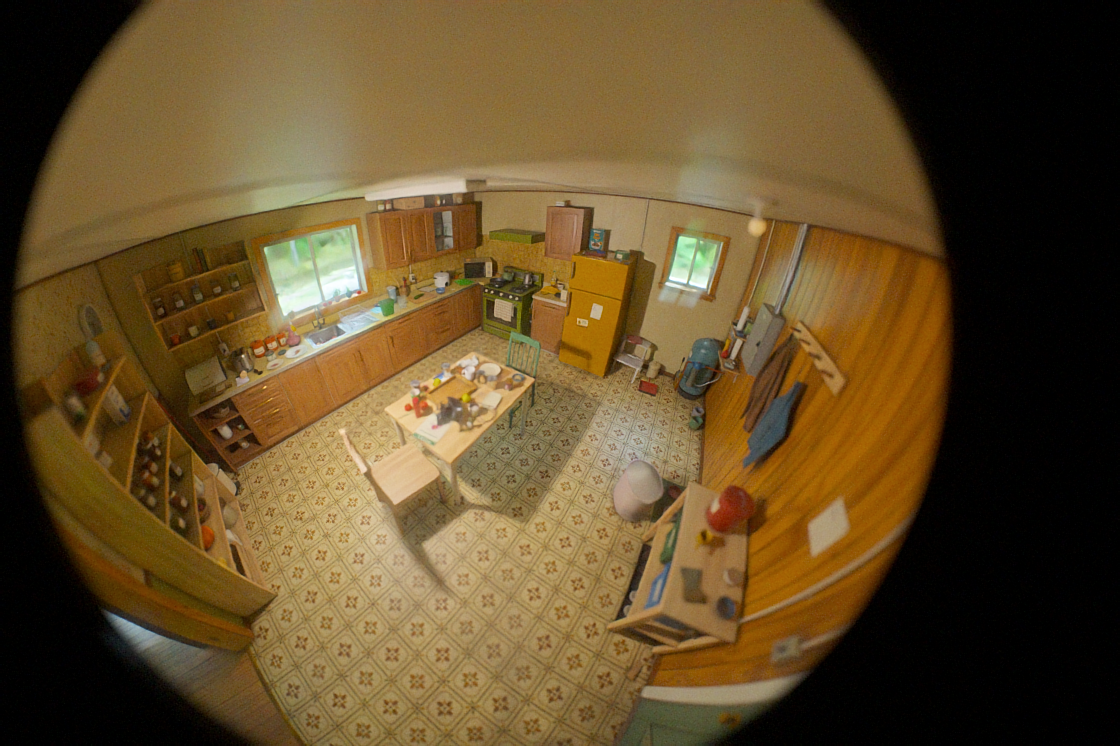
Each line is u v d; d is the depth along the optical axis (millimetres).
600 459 2338
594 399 3100
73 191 99
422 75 164
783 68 70
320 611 1173
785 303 1362
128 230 505
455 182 1405
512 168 878
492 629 1182
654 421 2694
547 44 121
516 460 2400
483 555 1633
